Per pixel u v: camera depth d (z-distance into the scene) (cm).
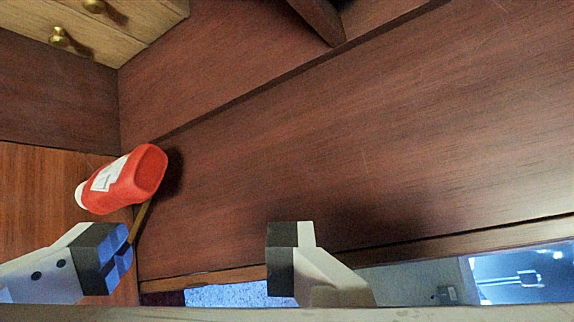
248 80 43.1
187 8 51.5
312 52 38.1
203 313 5.5
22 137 45.3
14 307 5.7
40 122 47.9
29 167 45.0
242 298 179.9
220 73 46.2
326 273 7.6
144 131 54.9
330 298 6.7
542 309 5.3
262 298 194.1
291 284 9.3
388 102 34.4
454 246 29.6
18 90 46.5
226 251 44.4
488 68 29.5
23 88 47.1
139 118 56.2
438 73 31.9
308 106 39.8
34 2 43.5
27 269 8.1
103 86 58.8
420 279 262.2
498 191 28.0
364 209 34.5
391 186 33.2
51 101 50.2
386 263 33.0
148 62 56.7
